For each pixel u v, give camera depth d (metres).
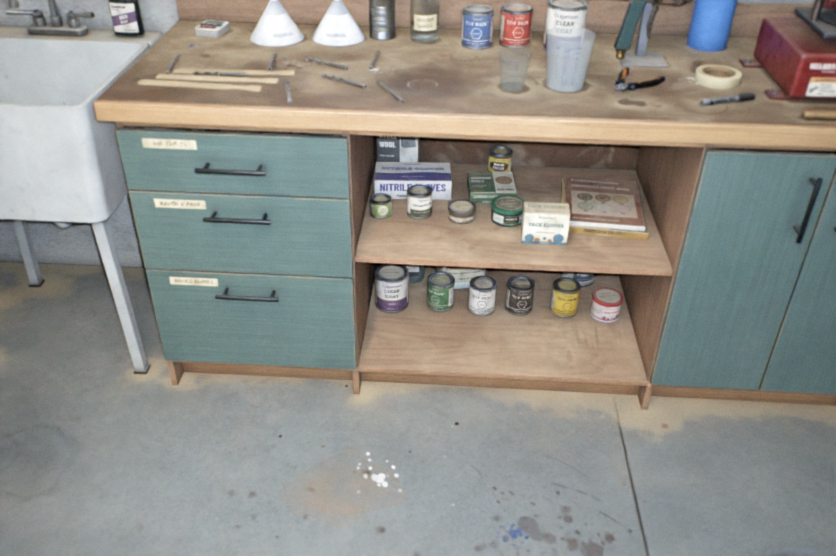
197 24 2.305
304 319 2.163
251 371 2.389
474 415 2.268
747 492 2.050
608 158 2.489
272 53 2.106
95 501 2.000
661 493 2.043
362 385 2.367
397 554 1.880
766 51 2.002
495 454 2.146
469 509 1.992
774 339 2.102
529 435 2.206
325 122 1.800
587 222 2.161
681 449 2.170
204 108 1.799
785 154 1.809
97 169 2.011
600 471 2.101
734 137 1.760
